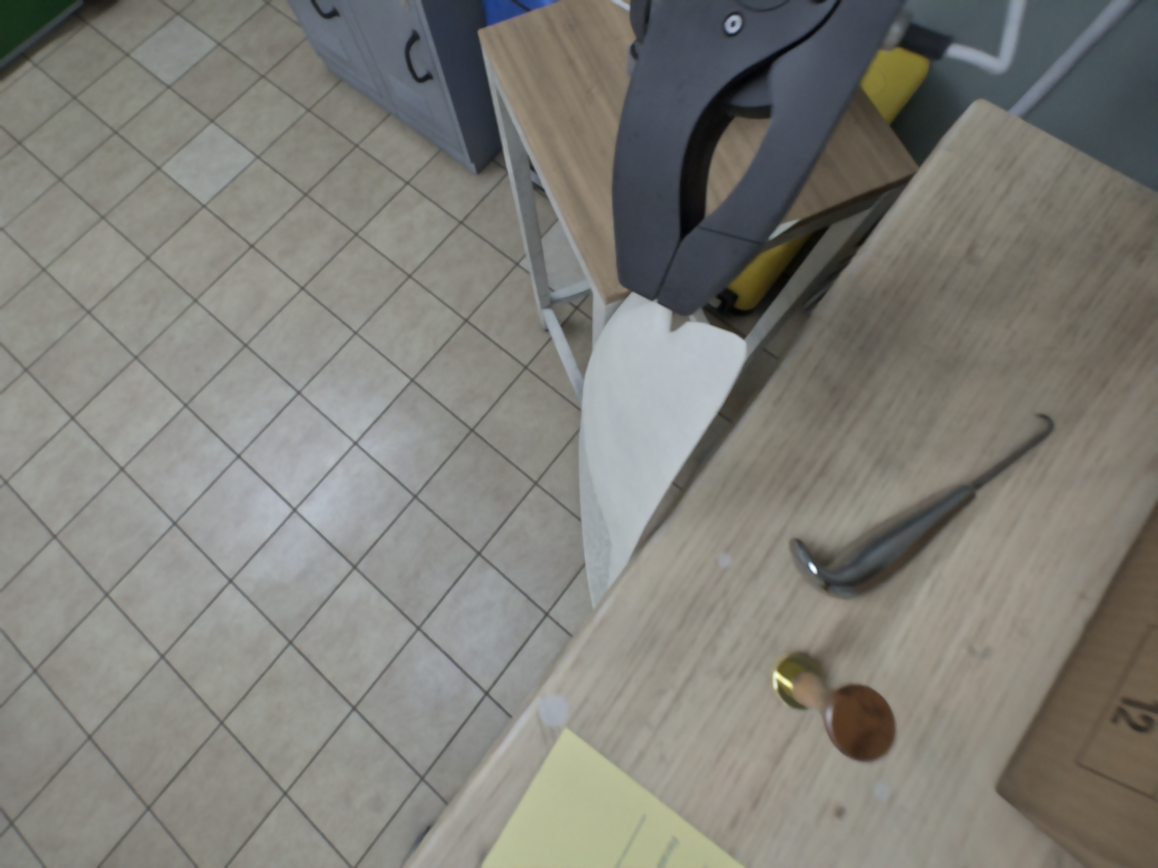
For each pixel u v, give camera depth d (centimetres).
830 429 28.1
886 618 25.6
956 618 25.5
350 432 120.4
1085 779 20.6
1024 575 25.9
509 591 110.3
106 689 107.8
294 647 108.9
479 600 110.0
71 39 154.1
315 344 126.3
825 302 30.4
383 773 102.3
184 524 116.1
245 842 100.2
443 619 109.2
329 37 128.5
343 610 110.4
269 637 109.4
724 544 26.8
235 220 136.1
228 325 128.4
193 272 132.5
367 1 104.2
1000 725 24.3
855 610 25.8
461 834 23.9
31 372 126.8
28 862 100.3
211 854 99.7
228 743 104.5
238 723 105.4
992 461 27.4
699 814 23.8
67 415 123.7
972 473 27.3
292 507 116.5
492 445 118.6
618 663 25.5
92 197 139.4
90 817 102.0
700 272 17.8
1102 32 62.9
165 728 105.6
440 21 98.4
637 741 24.6
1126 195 31.2
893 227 31.1
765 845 23.4
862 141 49.0
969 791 23.7
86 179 141.0
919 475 27.3
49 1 151.9
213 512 116.6
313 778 102.5
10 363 127.6
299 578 112.3
